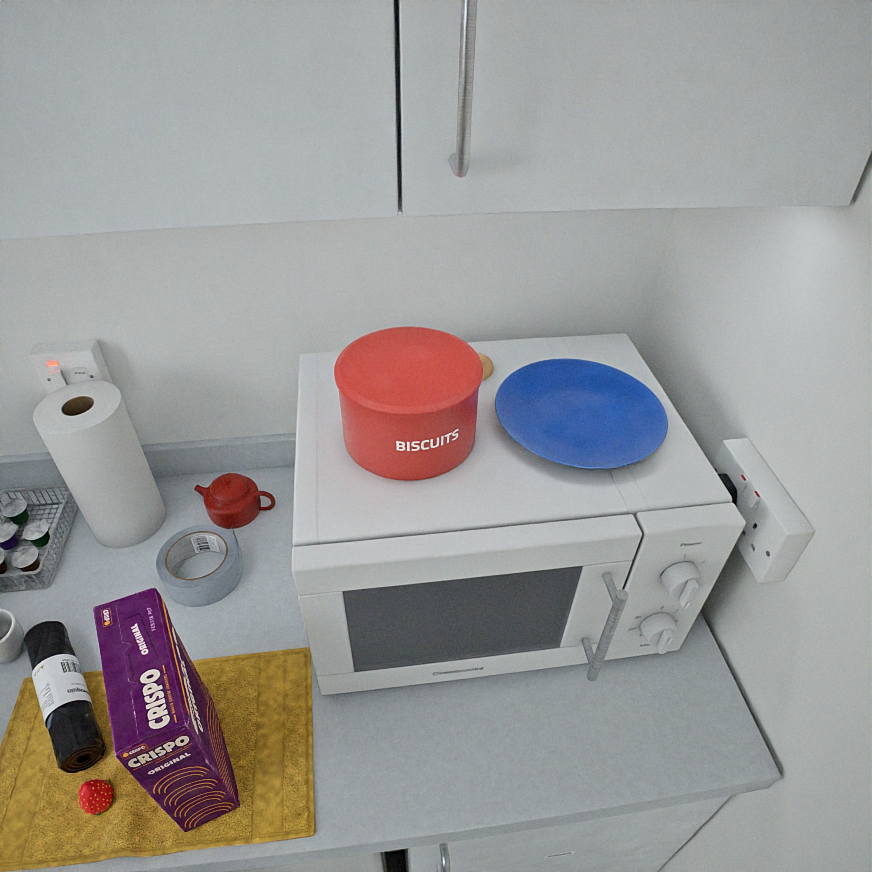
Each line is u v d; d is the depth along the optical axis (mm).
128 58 404
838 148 511
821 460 629
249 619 856
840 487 605
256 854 646
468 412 660
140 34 396
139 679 563
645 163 500
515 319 963
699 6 428
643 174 506
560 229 875
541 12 420
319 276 873
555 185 503
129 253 814
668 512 654
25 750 713
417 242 860
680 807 816
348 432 680
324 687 750
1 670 790
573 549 632
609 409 765
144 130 435
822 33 449
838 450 604
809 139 503
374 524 635
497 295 931
